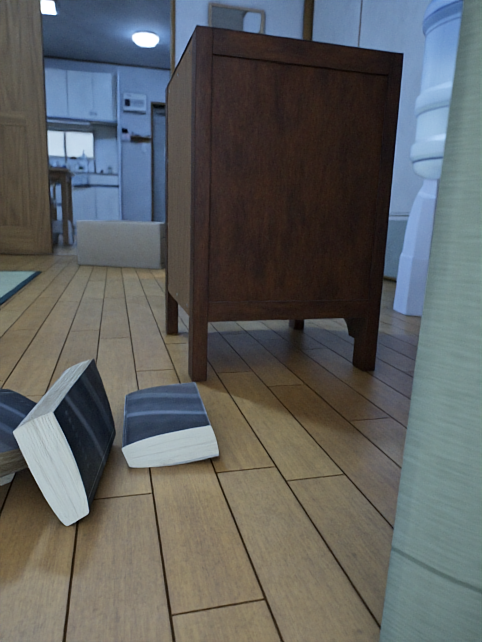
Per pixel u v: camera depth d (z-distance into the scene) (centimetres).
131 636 35.0
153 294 186.8
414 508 27.8
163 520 48.4
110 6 497.5
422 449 27.2
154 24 540.8
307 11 348.8
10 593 38.5
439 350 26.0
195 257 84.5
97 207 669.6
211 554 43.7
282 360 104.6
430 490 27.0
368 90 86.9
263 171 84.9
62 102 646.5
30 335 119.1
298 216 88.3
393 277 248.7
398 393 86.6
